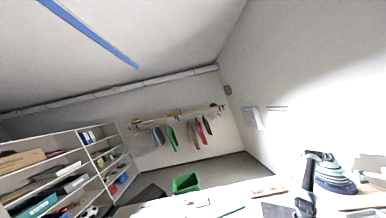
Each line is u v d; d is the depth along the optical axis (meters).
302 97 0.837
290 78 0.870
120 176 2.324
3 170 1.016
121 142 2.599
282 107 1.053
